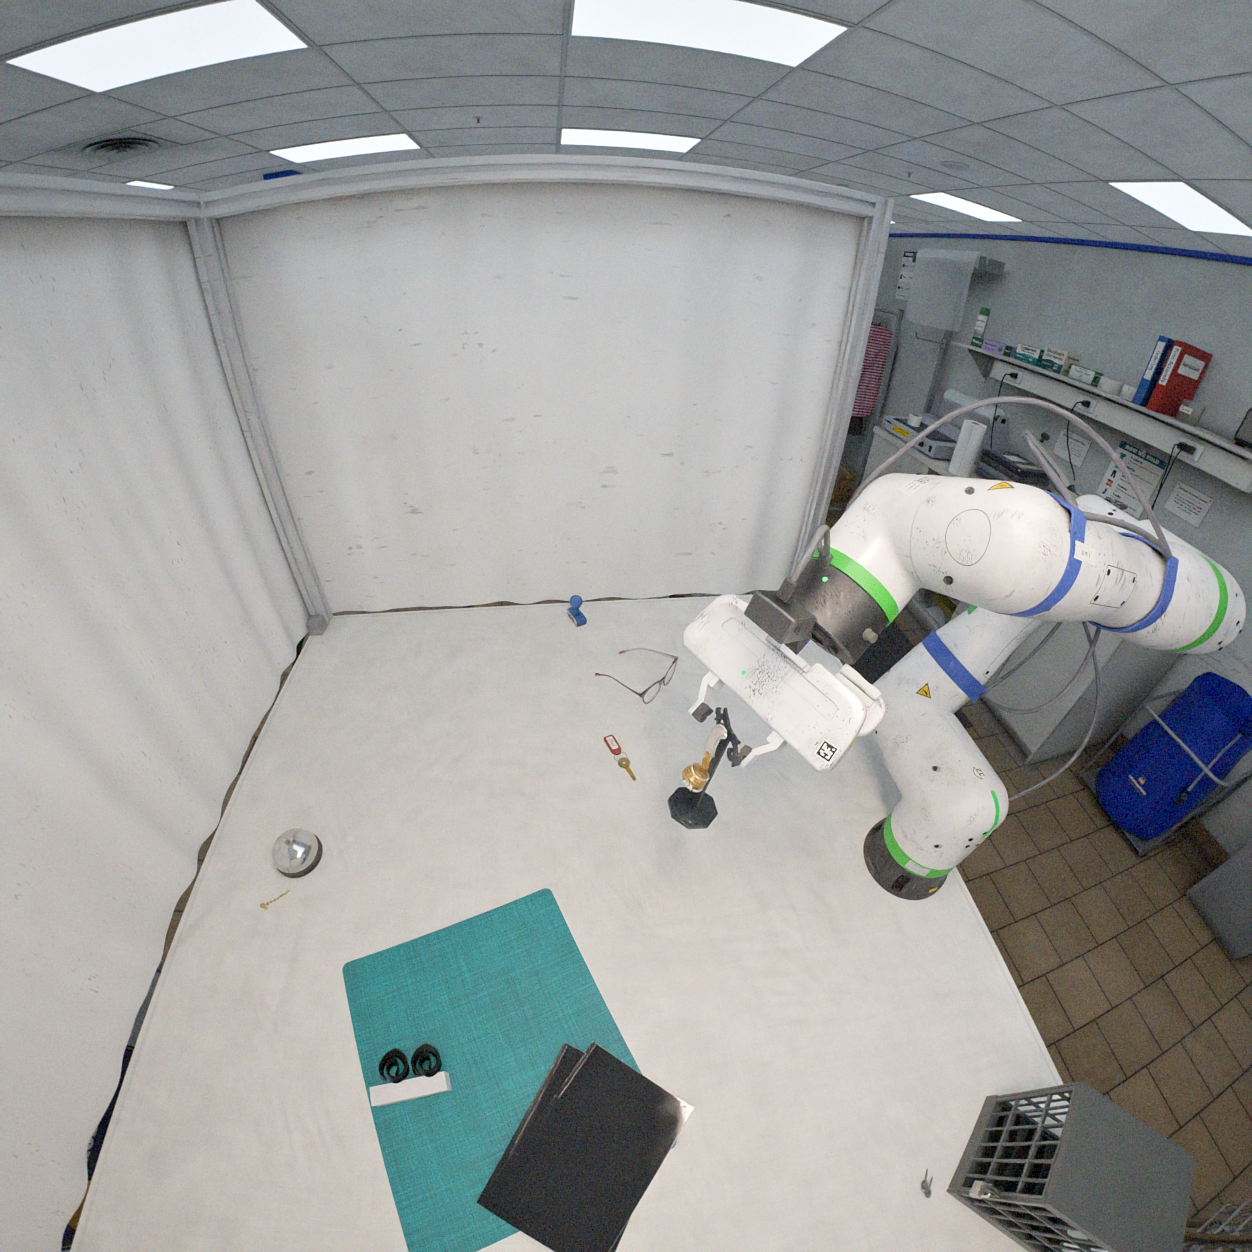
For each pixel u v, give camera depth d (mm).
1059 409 350
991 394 2625
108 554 526
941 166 2867
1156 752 1471
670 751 921
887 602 418
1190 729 1348
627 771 879
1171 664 1686
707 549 1246
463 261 767
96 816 474
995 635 641
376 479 1007
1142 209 2342
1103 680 1606
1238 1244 341
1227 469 1247
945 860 616
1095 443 1990
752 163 3827
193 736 694
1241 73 807
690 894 705
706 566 1278
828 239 804
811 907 687
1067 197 2671
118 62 1104
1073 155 1955
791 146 3135
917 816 628
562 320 859
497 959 610
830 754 411
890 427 2774
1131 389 1607
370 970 575
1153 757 1480
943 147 2464
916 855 641
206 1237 295
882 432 2812
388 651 1096
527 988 583
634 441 1036
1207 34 733
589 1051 509
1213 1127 778
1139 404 1534
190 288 634
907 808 655
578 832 782
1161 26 791
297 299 737
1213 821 1470
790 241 799
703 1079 502
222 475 784
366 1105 443
